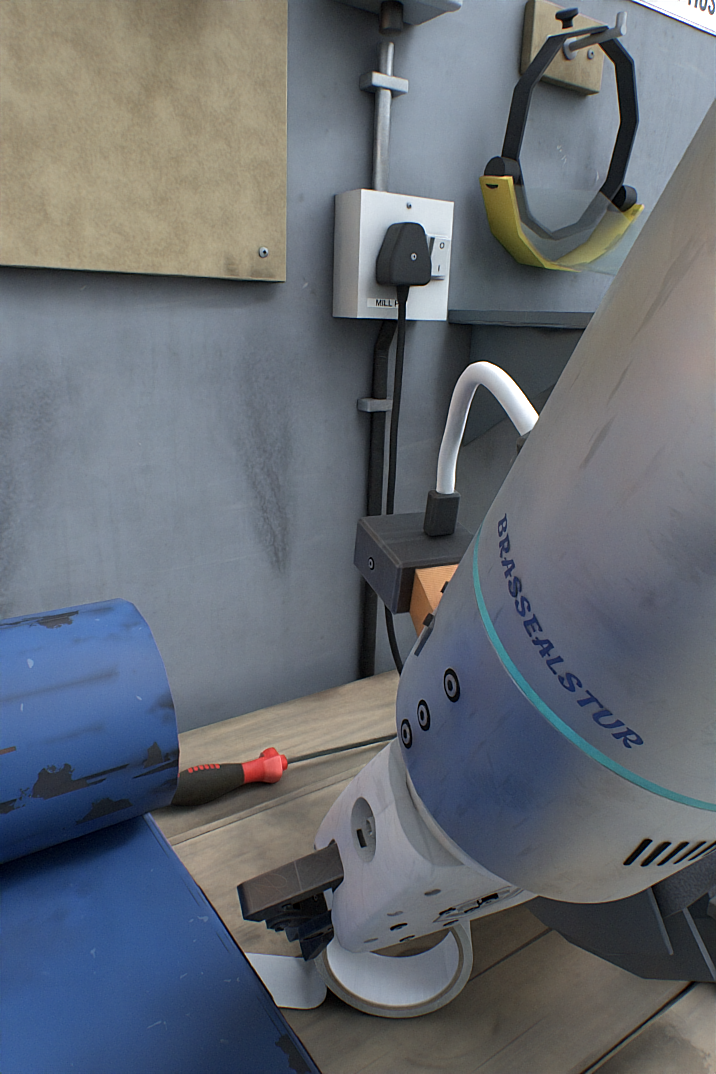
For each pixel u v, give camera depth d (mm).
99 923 381
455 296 845
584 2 844
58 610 437
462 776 188
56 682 381
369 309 731
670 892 381
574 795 162
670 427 111
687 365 107
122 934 375
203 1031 326
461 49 768
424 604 274
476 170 817
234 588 776
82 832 405
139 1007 336
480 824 190
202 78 616
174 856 431
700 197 106
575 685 145
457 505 292
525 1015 450
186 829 602
